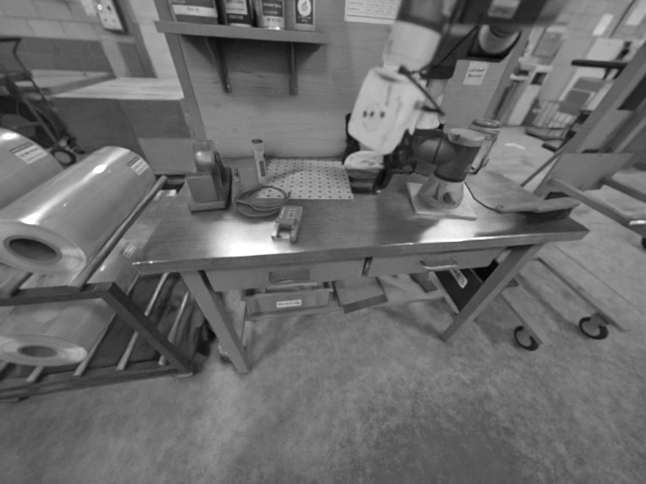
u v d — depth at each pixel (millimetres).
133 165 755
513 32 338
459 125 966
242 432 917
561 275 1426
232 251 525
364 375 1097
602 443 952
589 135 987
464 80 853
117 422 920
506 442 938
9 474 800
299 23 607
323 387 1050
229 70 728
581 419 1011
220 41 678
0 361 910
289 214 609
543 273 1670
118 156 735
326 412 981
